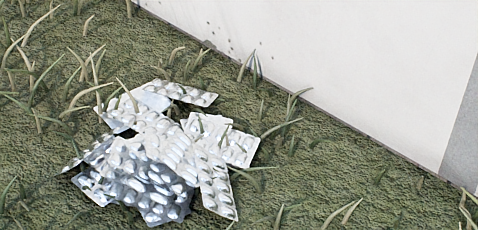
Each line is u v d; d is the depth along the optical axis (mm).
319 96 1261
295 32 1228
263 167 1106
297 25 1219
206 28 1358
